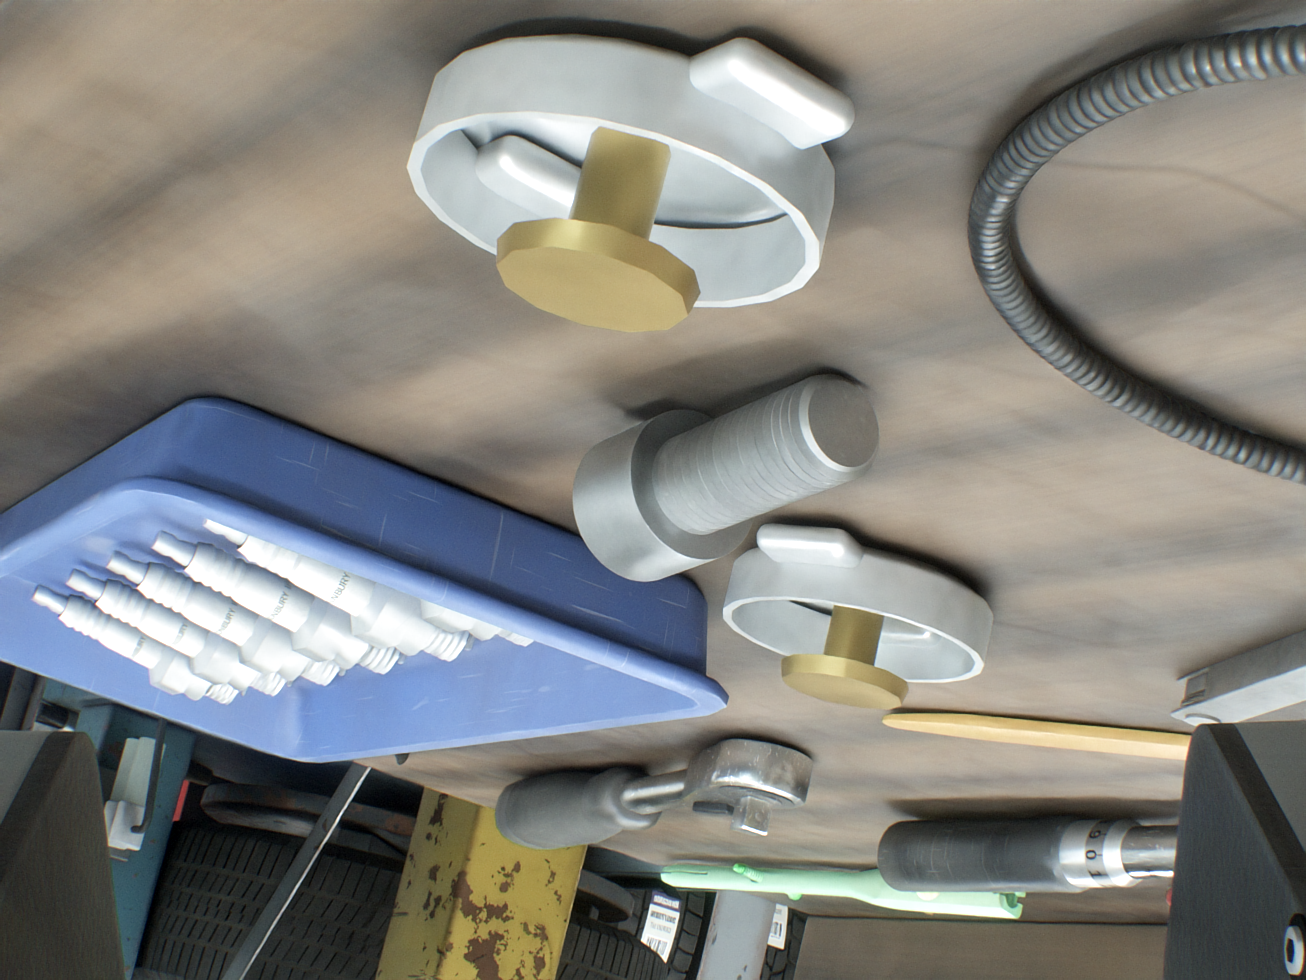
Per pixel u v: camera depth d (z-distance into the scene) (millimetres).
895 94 307
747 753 717
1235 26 269
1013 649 557
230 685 718
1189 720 542
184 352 486
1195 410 382
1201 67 267
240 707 789
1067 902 894
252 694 791
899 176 330
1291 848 110
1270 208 311
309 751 785
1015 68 292
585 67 301
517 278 325
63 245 439
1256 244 322
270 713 794
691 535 437
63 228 430
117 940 132
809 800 806
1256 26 268
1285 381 366
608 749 800
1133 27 275
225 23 332
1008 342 379
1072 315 362
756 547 525
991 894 859
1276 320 345
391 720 726
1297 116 285
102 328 484
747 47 295
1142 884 822
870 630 515
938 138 316
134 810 2574
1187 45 270
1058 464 428
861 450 407
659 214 357
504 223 350
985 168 313
